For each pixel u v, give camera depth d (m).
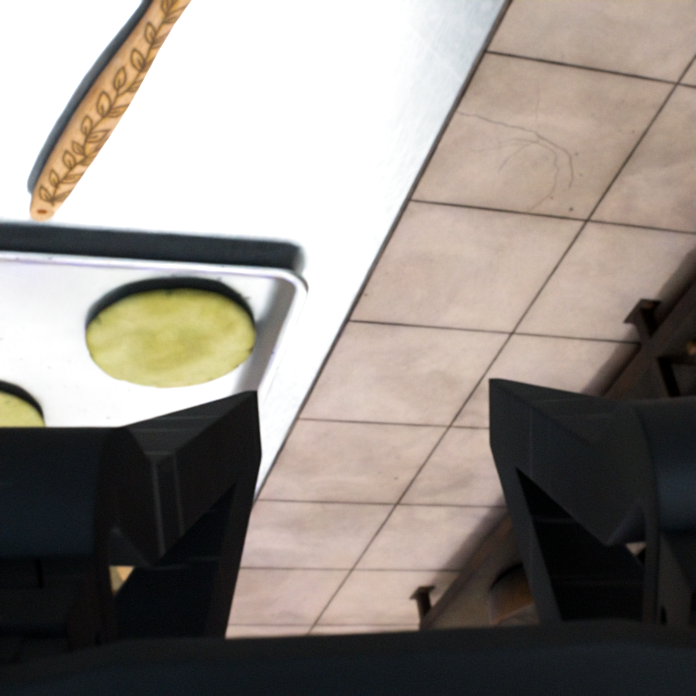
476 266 2.347
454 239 2.277
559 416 0.152
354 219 0.804
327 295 0.862
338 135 0.743
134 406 0.934
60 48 0.663
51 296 0.822
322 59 0.695
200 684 0.074
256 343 0.887
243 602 3.350
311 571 3.255
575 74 1.991
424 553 3.260
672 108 2.080
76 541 0.114
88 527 0.114
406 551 3.237
